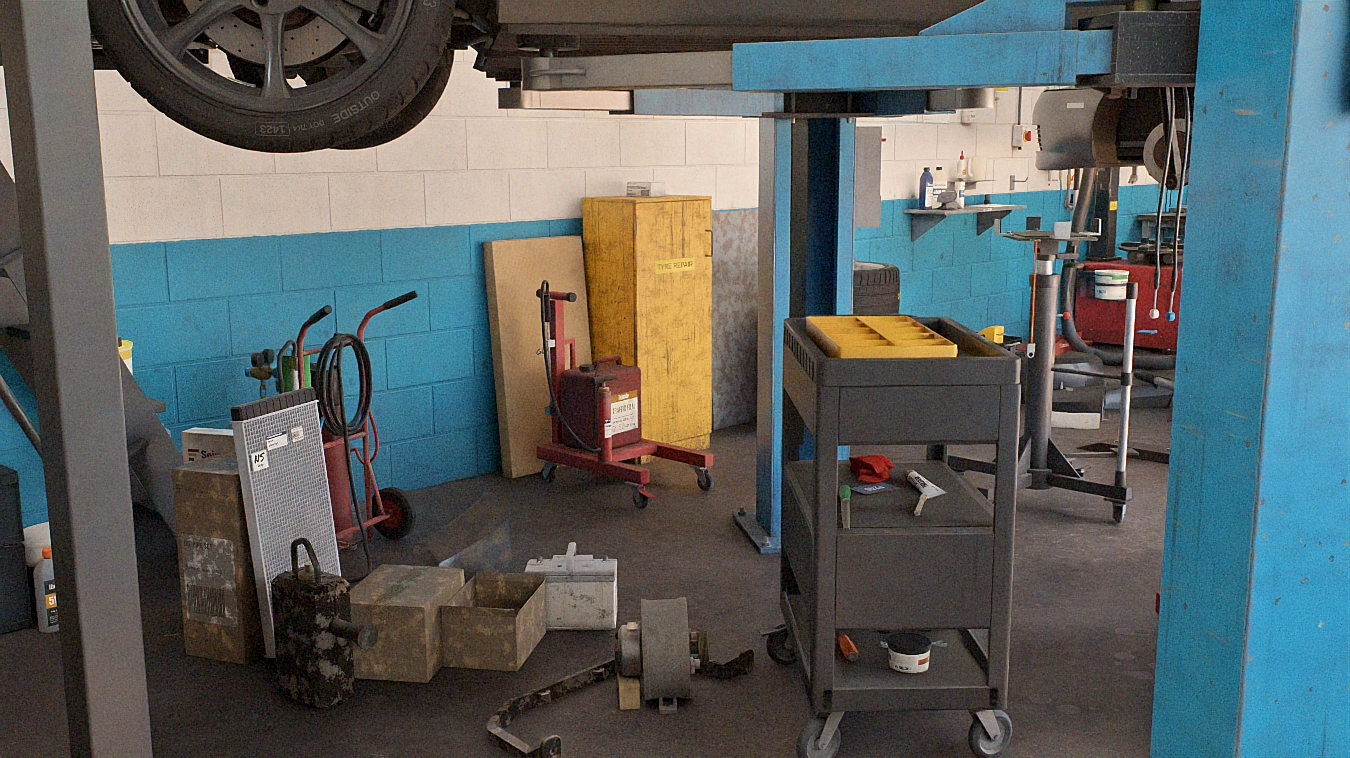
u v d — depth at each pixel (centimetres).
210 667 372.6
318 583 340.0
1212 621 198.8
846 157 463.1
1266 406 183.8
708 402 632.4
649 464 604.7
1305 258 180.5
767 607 417.8
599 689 355.7
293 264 507.3
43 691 357.3
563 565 401.0
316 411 387.1
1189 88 653.3
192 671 369.9
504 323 571.8
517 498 547.8
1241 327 188.7
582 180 607.1
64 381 203.7
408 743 324.5
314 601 336.8
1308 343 183.0
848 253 469.7
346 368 529.9
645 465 602.8
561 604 397.8
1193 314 200.8
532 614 381.6
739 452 627.2
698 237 612.6
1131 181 978.9
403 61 225.5
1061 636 392.4
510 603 397.0
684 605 342.2
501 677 364.1
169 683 361.8
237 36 229.3
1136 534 493.7
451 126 551.3
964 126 829.0
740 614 411.7
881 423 292.0
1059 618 407.2
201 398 487.5
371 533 488.6
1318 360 183.7
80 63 199.5
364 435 480.8
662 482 572.4
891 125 773.4
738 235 685.1
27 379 431.9
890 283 639.4
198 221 477.9
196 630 379.0
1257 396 185.6
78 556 208.8
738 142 680.1
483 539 413.7
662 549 477.9
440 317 559.8
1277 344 182.2
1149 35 197.6
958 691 304.4
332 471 475.4
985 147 849.6
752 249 692.6
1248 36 184.8
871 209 471.7
